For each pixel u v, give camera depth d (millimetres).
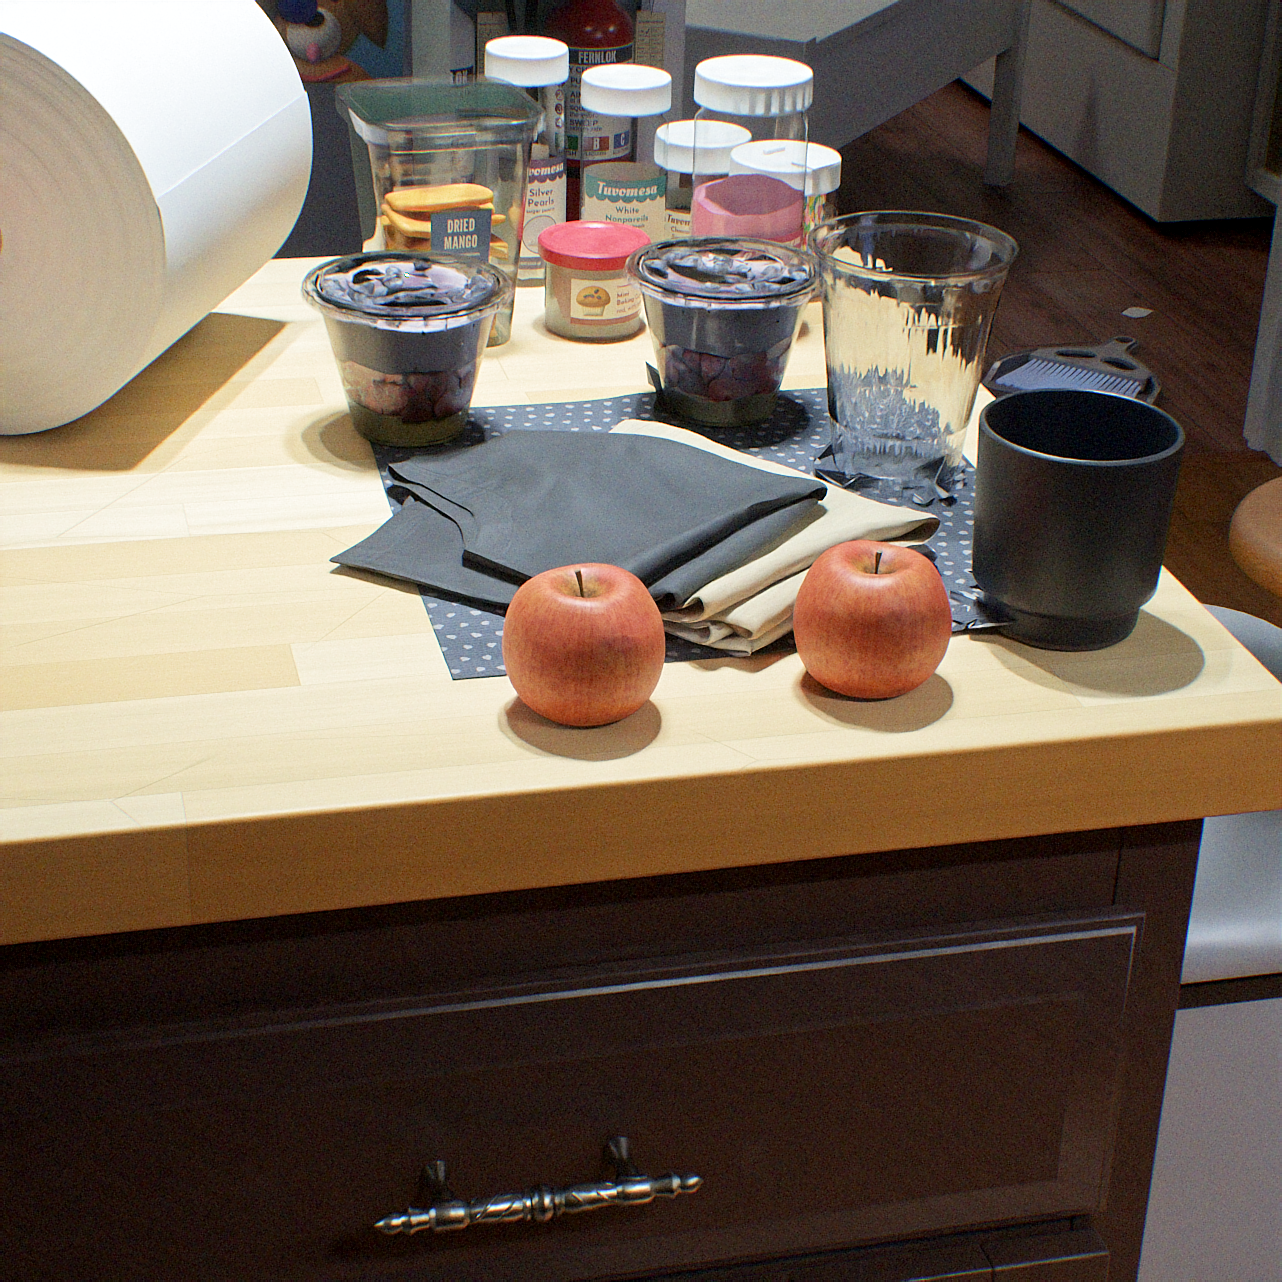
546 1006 1028
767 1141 1078
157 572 1121
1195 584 3328
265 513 1181
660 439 1198
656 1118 1059
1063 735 1013
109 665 1041
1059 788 1021
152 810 939
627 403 1314
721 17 4056
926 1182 1110
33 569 1119
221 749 982
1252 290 4403
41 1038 983
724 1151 1075
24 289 1213
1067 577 1053
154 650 1054
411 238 1366
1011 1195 1129
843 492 1164
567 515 1131
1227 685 1056
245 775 964
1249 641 1720
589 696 983
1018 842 1066
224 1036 999
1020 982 1078
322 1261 1049
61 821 930
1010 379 3936
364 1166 1033
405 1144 1033
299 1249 1043
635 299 1404
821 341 1412
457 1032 1021
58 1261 1017
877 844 1012
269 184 1312
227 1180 1019
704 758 987
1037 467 1036
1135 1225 1180
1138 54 4652
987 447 1057
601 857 983
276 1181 1026
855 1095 1079
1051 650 1080
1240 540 2378
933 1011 1070
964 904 1074
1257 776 1043
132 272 1197
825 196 1455
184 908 948
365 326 1209
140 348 1213
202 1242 1030
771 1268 1137
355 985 1018
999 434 1095
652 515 1128
